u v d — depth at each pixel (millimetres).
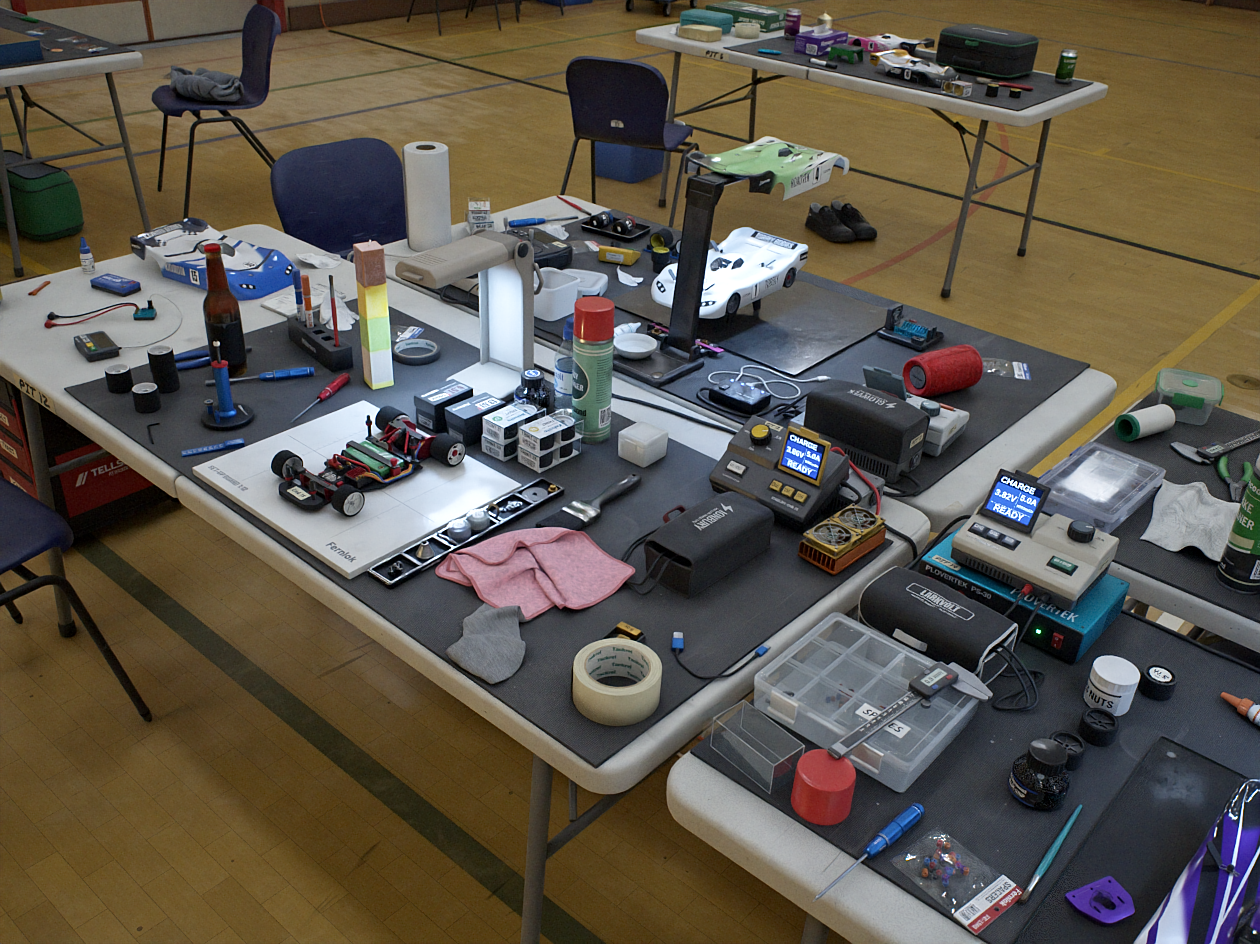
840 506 1774
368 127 6275
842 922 1179
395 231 3389
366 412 1973
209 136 5992
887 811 1276
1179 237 5322
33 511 2200
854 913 1167
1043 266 4915
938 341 2364
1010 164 6231
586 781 1336
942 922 1160
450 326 2327
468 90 7078
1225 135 6988
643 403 2073
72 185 4628
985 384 2203
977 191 4419
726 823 1257
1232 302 4658
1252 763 1366
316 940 1963
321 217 3227
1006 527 1574
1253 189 6035
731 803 1281
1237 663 1520
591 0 9899
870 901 1177
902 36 9255
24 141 4232
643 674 1422
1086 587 1502
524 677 1436
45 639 2588
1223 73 8581
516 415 1884
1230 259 5098
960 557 1574
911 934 1146
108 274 2426
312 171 3187
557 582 1578
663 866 2129
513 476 1840
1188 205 5748
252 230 2740
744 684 1476
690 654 1488
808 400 1905
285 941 1959
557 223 2880
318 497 1709
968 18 10120
